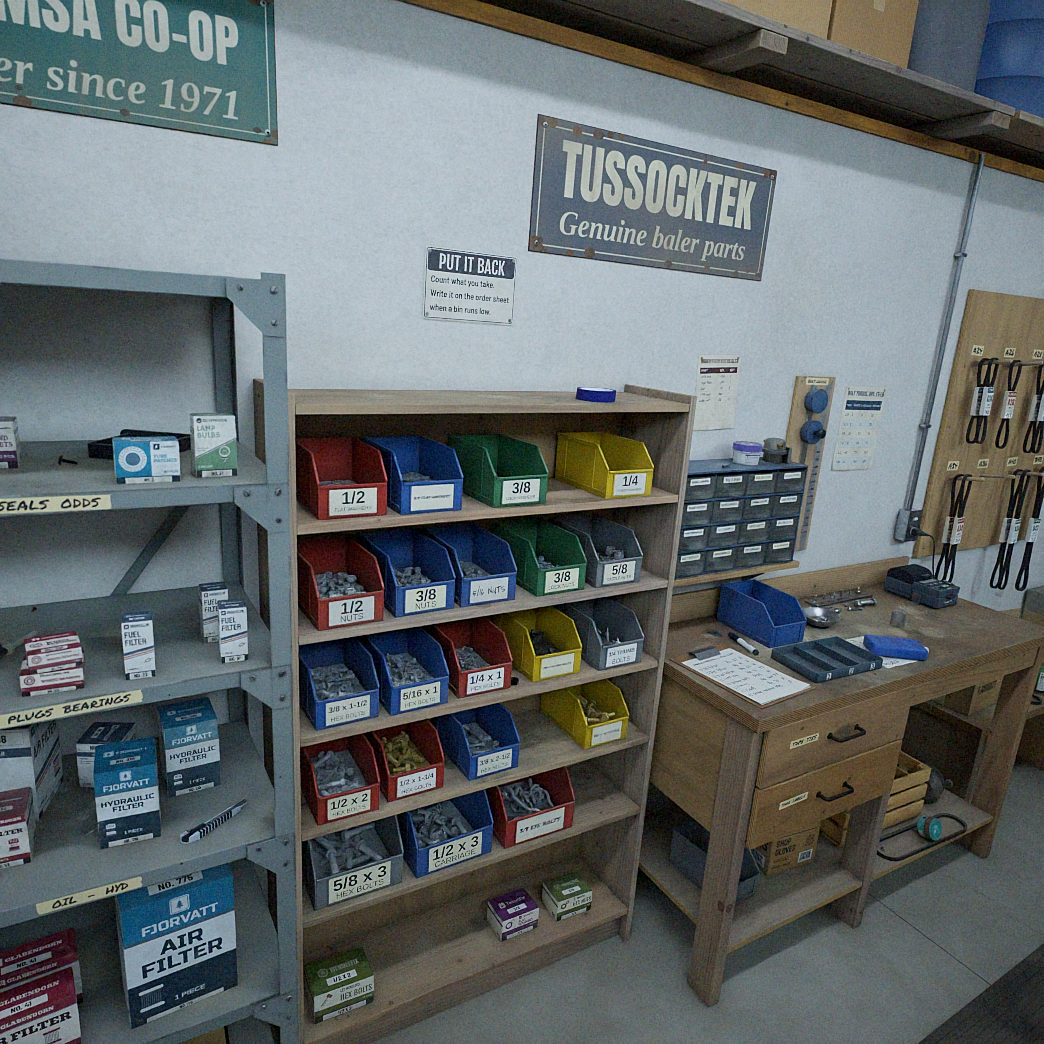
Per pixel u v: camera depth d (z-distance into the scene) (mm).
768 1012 2093
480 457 1707
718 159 2042
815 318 2395
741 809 1928
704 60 1916
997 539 3292
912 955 2321
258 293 1127
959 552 3202
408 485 1561
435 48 1604
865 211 2383
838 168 2277
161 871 1295
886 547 2922
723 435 2327
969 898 2577
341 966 1904
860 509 2775
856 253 2412
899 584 2784
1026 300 2925
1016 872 2720
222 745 1655
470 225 1745
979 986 2225
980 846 2785
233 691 1736
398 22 1554
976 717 2944
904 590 2769
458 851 1894
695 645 2242
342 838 1888
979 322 2808
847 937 2374
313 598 1551
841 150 2264
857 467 2696
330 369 1670
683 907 2213
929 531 3006
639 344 2076
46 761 1414
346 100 1543
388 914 2145
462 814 2078
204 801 1468
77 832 1362
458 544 1929
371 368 1716
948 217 2593
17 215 1325
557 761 1964
